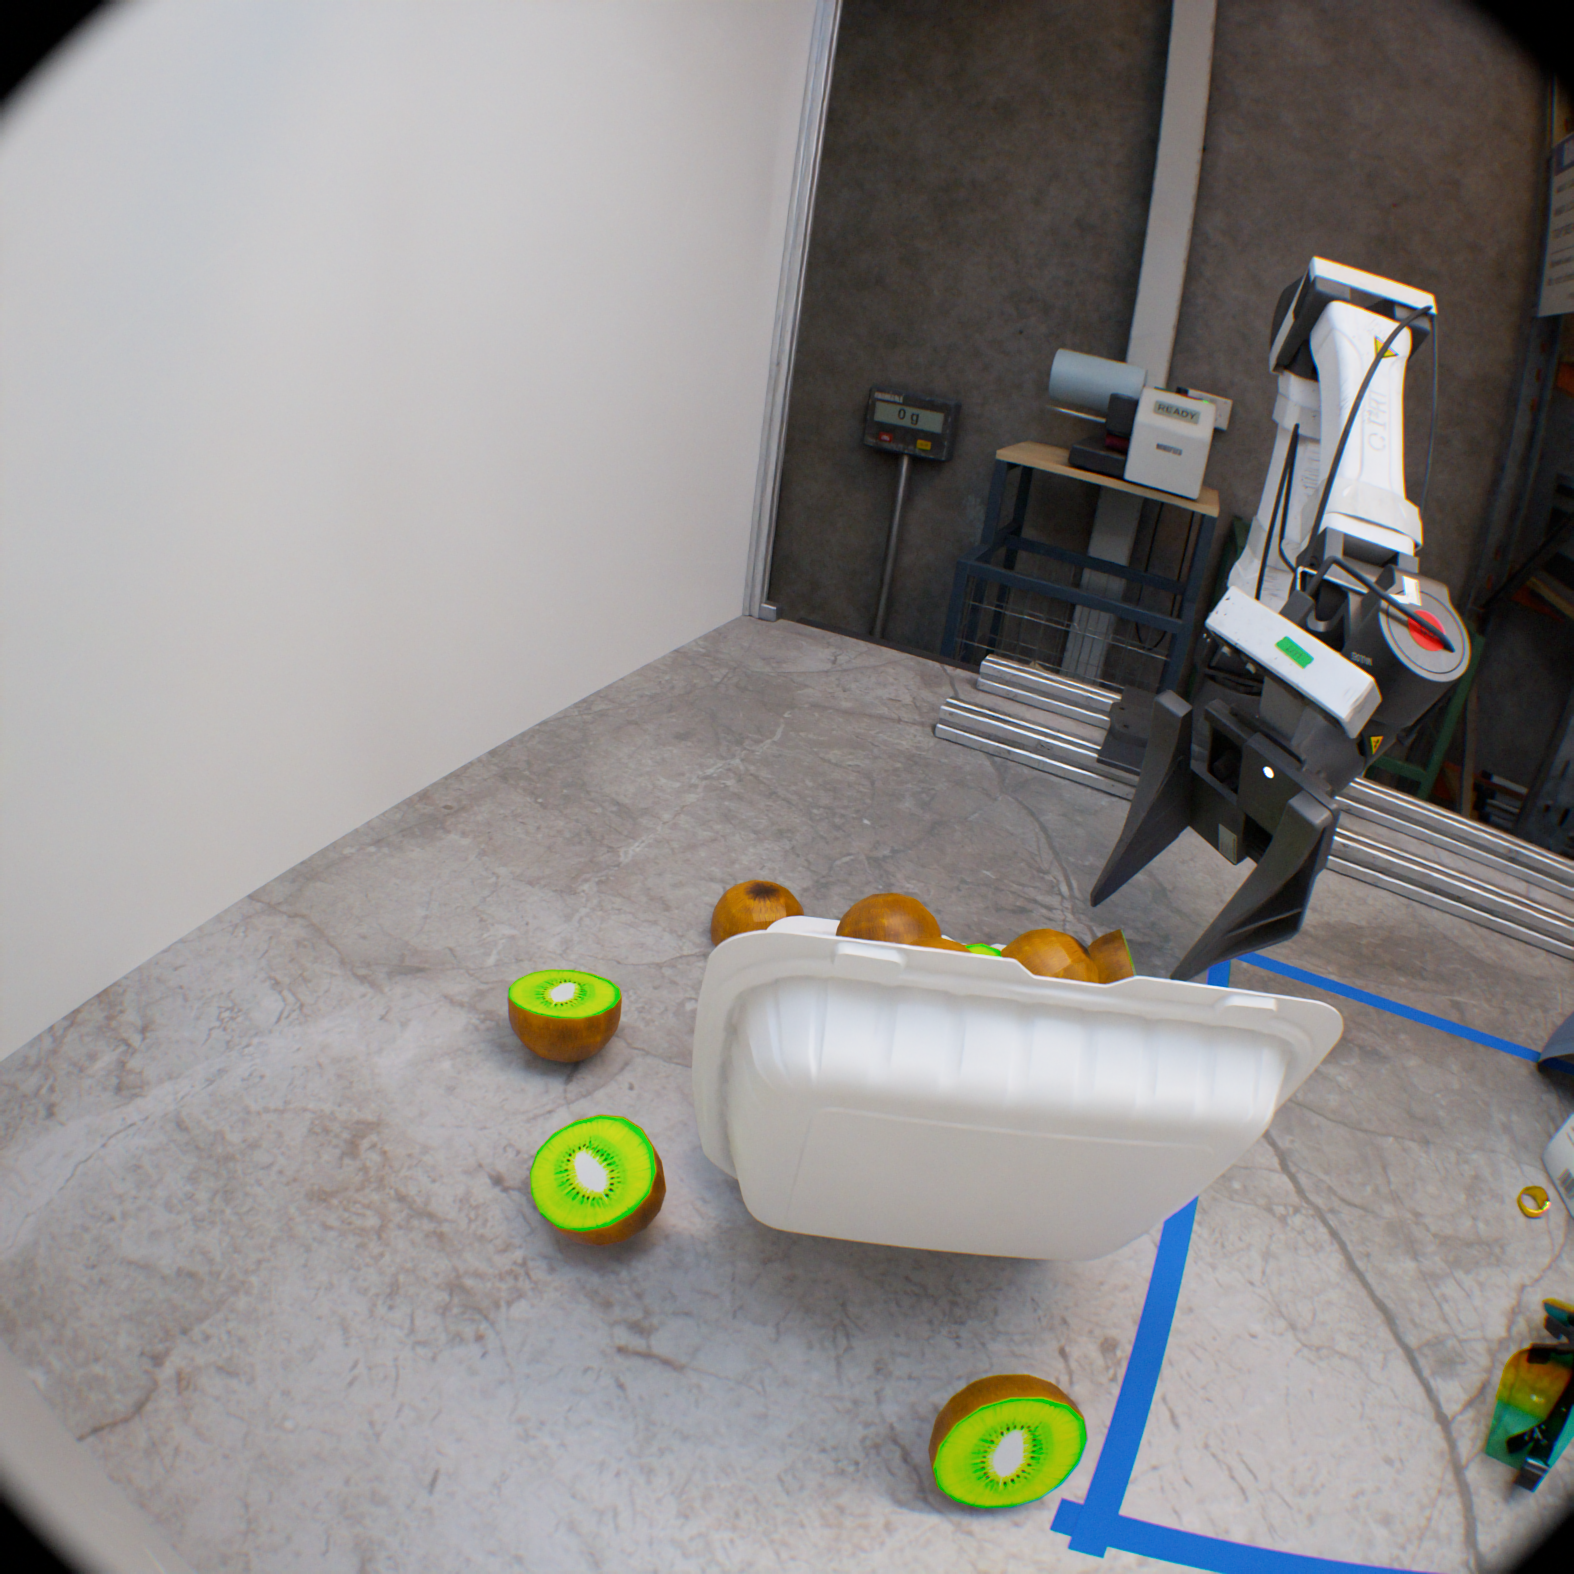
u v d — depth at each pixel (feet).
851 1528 0.837
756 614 3.358
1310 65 4.591
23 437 0.939
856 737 2.610
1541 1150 1.373
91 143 0.797
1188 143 5.107
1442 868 2.167
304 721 1.706
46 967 1.235
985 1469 0.845
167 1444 0.735
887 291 6.969
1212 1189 1.333
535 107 1.562
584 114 1.696
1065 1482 0.894
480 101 1.429
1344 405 1.556
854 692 2.882
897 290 6.932
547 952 1.685
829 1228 1.006
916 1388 1.018
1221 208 5.534
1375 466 1.522
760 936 0.734
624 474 2.435
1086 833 2.298
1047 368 6.739
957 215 6.430
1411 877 2.167
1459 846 2.449
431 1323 1.005
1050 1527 0.837
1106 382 5.819
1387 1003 1.786
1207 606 7.017
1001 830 2.262
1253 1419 0.955
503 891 1.824
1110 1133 0.737
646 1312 1.082
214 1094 1.244
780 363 2.919
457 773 2.196
